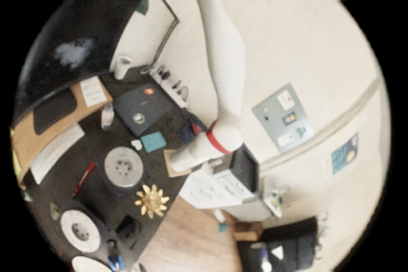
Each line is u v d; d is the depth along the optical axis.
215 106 0.955
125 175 0.245
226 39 0.186
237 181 0.731
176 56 0.832
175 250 0.782
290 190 1.117
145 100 0.547
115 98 0.428
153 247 0.679
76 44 0.110
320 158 0.774
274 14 0.408
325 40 0.311
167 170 0.472
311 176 0.907
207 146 0.352
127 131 0.433
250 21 0.513
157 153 0.486
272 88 0.715
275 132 0.858
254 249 0.887
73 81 0.188
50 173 0.129
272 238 0.952
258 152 1.027
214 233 1.162
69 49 0.100
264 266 0.673
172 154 0.492
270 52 0.589
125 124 0.433
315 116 0.652
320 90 0.542
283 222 1.202
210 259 0.882
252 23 0.517
